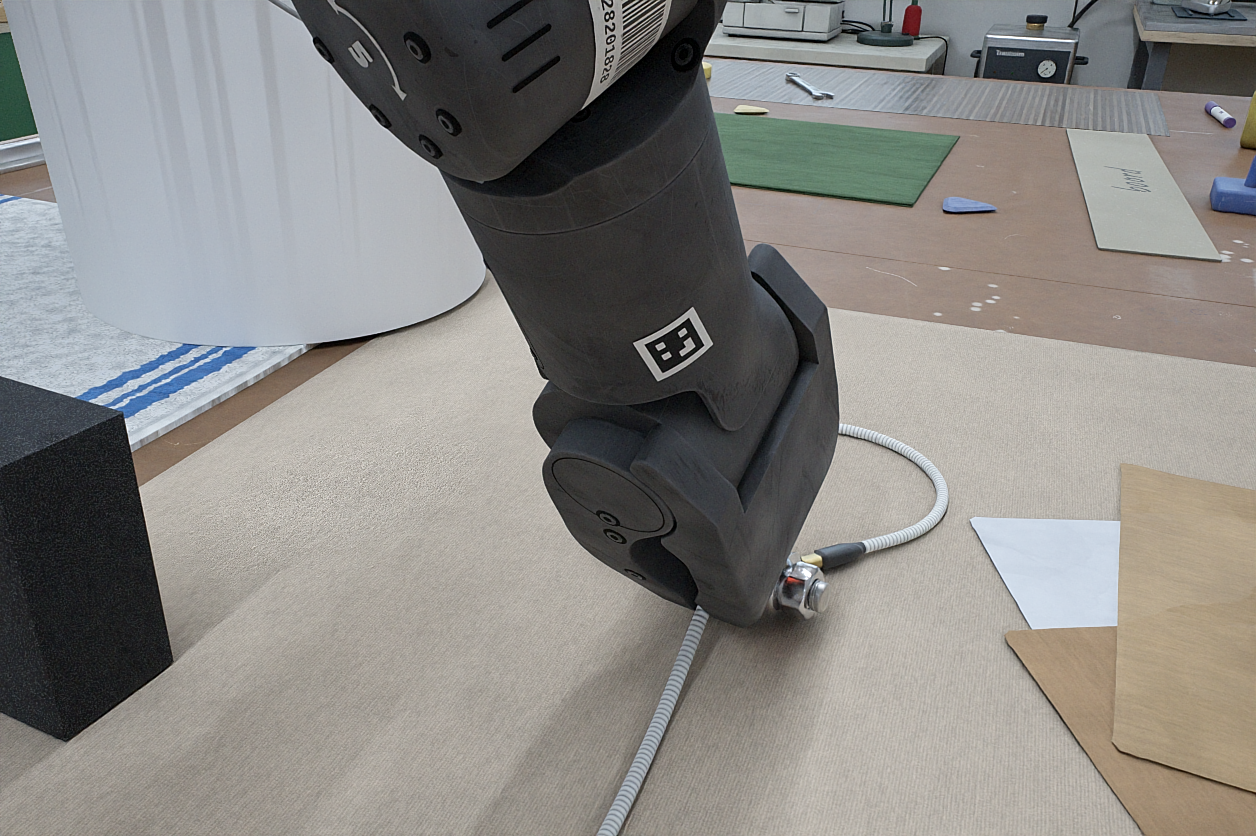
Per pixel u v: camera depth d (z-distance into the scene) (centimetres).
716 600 34.5
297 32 56.1
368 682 37.7
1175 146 124.2
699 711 36.8
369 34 19.4
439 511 48.1
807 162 111.7
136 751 34.6
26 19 58.0
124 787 33.2
